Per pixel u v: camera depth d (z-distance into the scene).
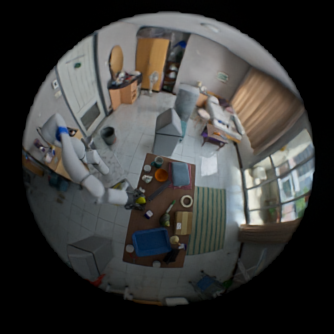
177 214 0.722
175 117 1.264
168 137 1.379
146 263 0.513
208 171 1.930
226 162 2.162
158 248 0.595
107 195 0.325
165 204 0.806
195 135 2.325
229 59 1.673
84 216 1.051
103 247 0.729
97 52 0.684
